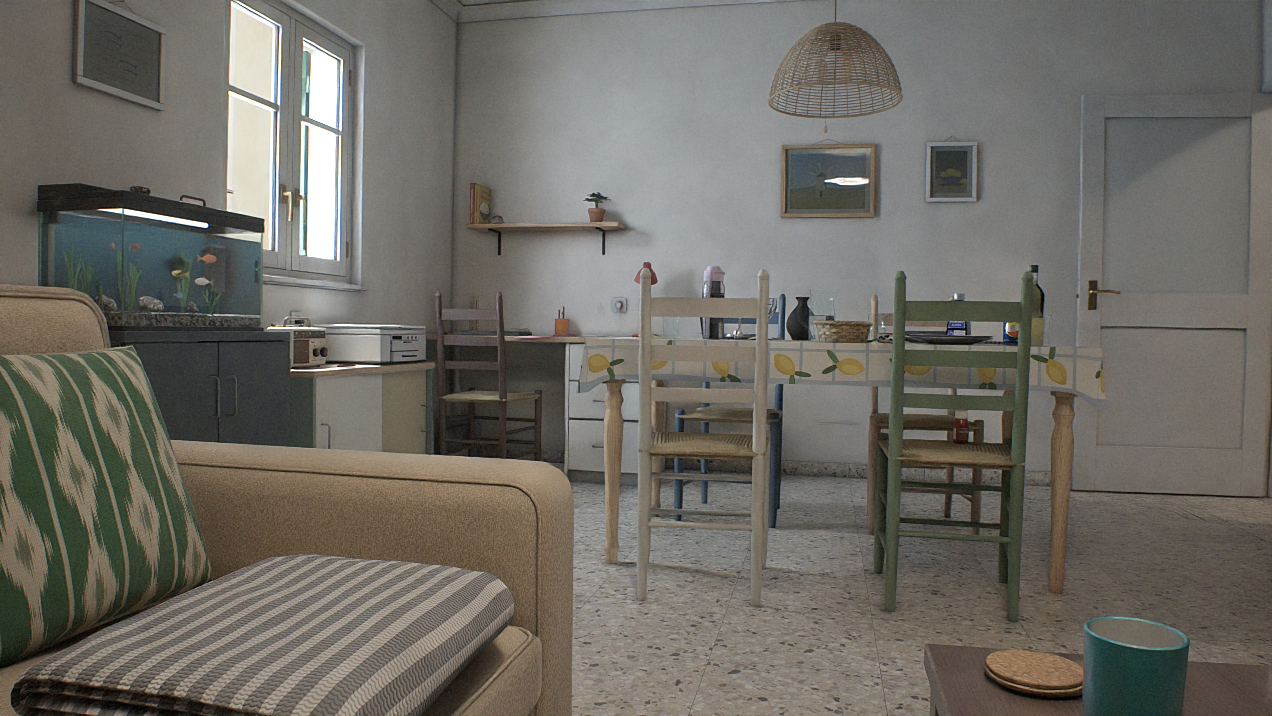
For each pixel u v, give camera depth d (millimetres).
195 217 2507
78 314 1099
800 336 3383
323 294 3808
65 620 846
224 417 2624
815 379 2633
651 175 4865
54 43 2394
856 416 4659
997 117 4459
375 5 4164
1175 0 4252
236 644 676
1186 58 4250
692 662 2005
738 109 4749
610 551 2851
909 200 4568
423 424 3973
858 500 4014
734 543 3162
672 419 4878
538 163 5006
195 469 1175
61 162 2439
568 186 4971
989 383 2522
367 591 821
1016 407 2298
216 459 1181
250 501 1142
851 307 4649
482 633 828
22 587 809
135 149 2716
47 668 620
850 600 2492
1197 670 859
